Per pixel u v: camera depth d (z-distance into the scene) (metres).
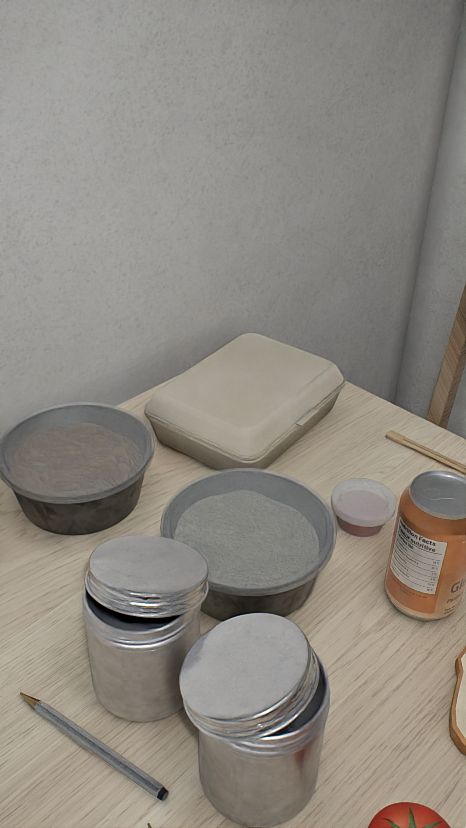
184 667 0.499
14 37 0.681
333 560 0.717
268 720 0.456
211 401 0.811
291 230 1.080
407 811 0.484
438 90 1.201
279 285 1.114
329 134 1.053
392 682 0.611
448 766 0.554
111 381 0.946
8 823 0.515
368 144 1.128
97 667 0.561
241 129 0.928
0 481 0.798
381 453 0.852
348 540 0.739
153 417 0.824
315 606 0.672
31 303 0.812
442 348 1.427
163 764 0.550
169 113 0.840
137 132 0.819
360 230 1.207
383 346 1.424
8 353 0.817
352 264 1.231
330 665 0.622
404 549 0.625
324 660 0.626
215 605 0.638
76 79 0.742
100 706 0.587
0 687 0.599
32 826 0.513
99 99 0.769
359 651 0.634
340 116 1.054
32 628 0.645
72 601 0.670
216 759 0.490
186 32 0.812
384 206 1.228
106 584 0.524
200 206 0.932
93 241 0.837
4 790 0.533
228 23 0.847
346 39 0.998
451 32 1.162
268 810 0.502
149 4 0.766
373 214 1.215
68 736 0.566
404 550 0.626
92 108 0.768
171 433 0.824
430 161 1.272
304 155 1.033
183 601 0.530
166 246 0.919
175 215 0.909
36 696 0.593
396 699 0.598
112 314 0.901
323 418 0.904
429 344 1.444
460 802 0.533
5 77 0.690
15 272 0.782
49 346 0.853
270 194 1.016
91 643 0.552
